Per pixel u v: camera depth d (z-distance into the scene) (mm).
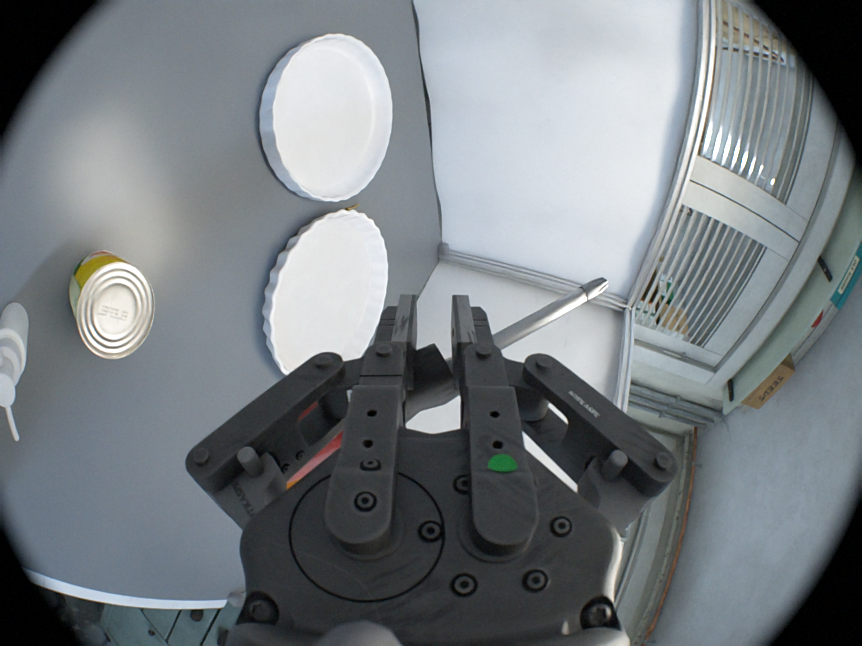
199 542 374
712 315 1035
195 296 327
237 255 371
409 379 119
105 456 221
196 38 171
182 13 130
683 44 267
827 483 237
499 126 647
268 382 493
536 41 433
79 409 188
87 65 74
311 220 480
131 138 175
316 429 100
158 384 297
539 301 910
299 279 487
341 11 317
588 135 562
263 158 350
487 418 73
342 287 601
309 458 94
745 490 693
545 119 585
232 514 60
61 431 161
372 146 529
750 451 765
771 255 506
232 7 178
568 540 51
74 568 122
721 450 1003
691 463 1167
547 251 870
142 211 225
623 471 67
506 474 58
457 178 805
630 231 687
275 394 86
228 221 340
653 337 982
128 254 225
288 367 517
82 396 192
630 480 65
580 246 808
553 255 869
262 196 375
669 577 837
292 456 87
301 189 392
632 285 800
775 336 615
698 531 889
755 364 721
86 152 133
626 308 819
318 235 495
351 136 479
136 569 235
